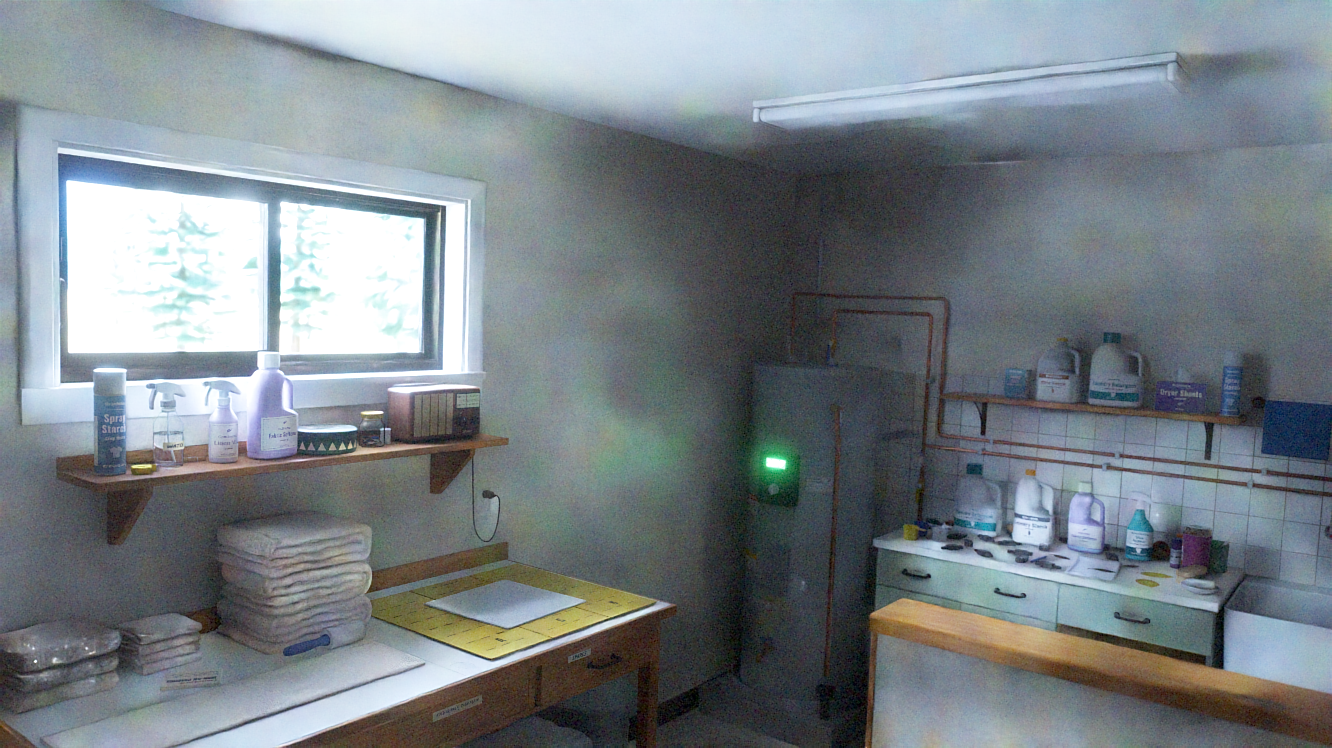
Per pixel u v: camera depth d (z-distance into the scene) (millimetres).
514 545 3412
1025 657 1578
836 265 4610
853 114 2951
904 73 2684
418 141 2960
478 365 3197
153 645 2242
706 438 4294
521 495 3420
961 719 1660
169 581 2461
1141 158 3793
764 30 2325
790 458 4017
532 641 2528
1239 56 2392
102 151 2261
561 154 3448
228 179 2599
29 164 2132
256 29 2488
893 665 1733
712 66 2687
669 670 4207
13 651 2010
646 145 3815
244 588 2464
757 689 4209
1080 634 3736
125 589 2377
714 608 4449
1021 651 1584
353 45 2609
